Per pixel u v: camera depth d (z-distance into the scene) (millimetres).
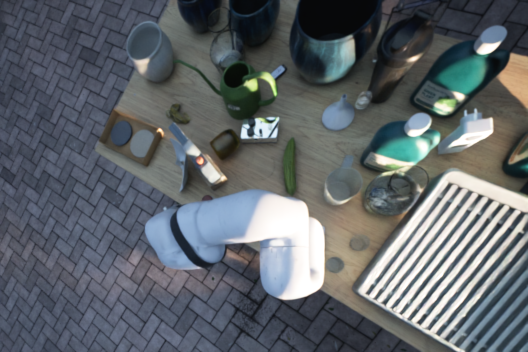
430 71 642
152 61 927
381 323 763
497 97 692
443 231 701
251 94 814
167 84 1035
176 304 1925
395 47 580
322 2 759
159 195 2005
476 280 674
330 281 813
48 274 2372
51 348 2329
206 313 1844
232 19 839
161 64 945
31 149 2500
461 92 628
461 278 684
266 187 890
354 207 797
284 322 1667
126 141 1076
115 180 2151
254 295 1734
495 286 662
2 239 2607
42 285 2392
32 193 2475
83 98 2299
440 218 704
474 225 679
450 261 693
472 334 673
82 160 2279
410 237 739
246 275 1758
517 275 660
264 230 367
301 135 857
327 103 833
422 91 693
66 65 2384
